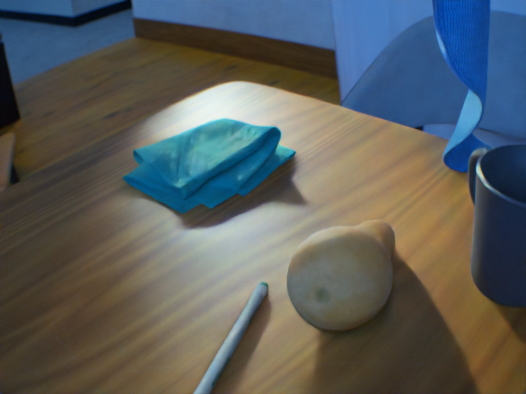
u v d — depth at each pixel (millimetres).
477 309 363
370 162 547
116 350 353
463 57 432
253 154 545
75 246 456
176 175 525
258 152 545
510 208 317
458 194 488
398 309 372
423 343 342
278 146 564
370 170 533
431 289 386
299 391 318
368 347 344
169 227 473
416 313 367
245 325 361
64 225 484
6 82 2523
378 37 1249
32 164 2215
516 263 335
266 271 417
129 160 582
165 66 3137
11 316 382
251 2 2937
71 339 362
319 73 2833
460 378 313
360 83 858
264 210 487
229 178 512
